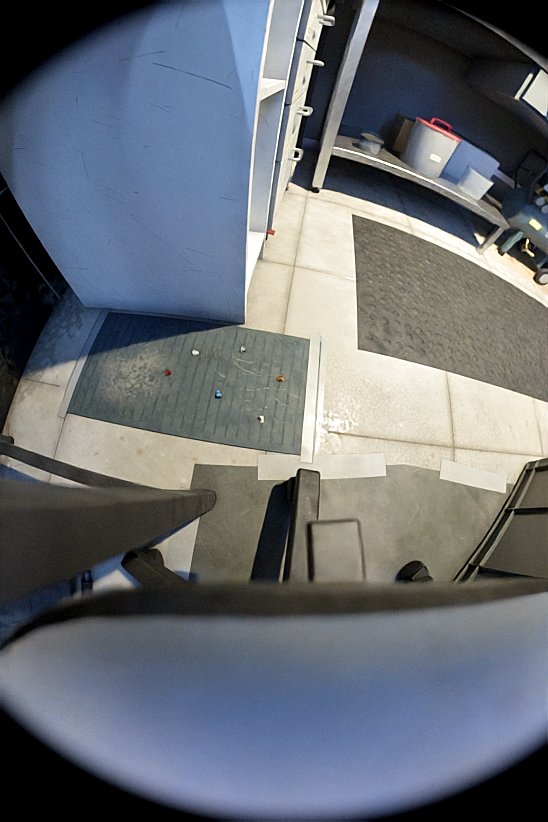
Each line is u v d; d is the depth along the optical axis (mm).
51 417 415
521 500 494
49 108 102
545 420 666
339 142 678
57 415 418
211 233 338
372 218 831
